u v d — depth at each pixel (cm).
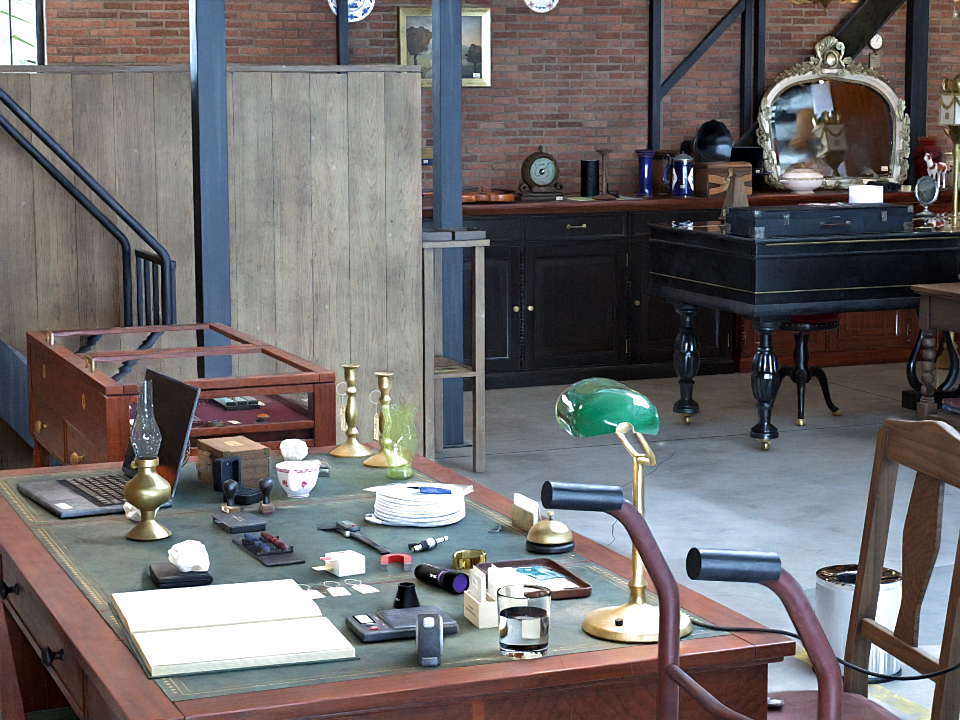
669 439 895.2
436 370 816.1
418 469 431.0
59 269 742.0
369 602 322.2
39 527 376.6
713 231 879.1
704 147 1107.9
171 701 271.7
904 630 361.6
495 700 285.3
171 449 397.5
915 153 1160.3
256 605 312.6
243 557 352.6
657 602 321.7
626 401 291.4
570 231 1047.1
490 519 382.3
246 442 416.2
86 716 307.8
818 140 1139.9
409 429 802.6
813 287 853.0
